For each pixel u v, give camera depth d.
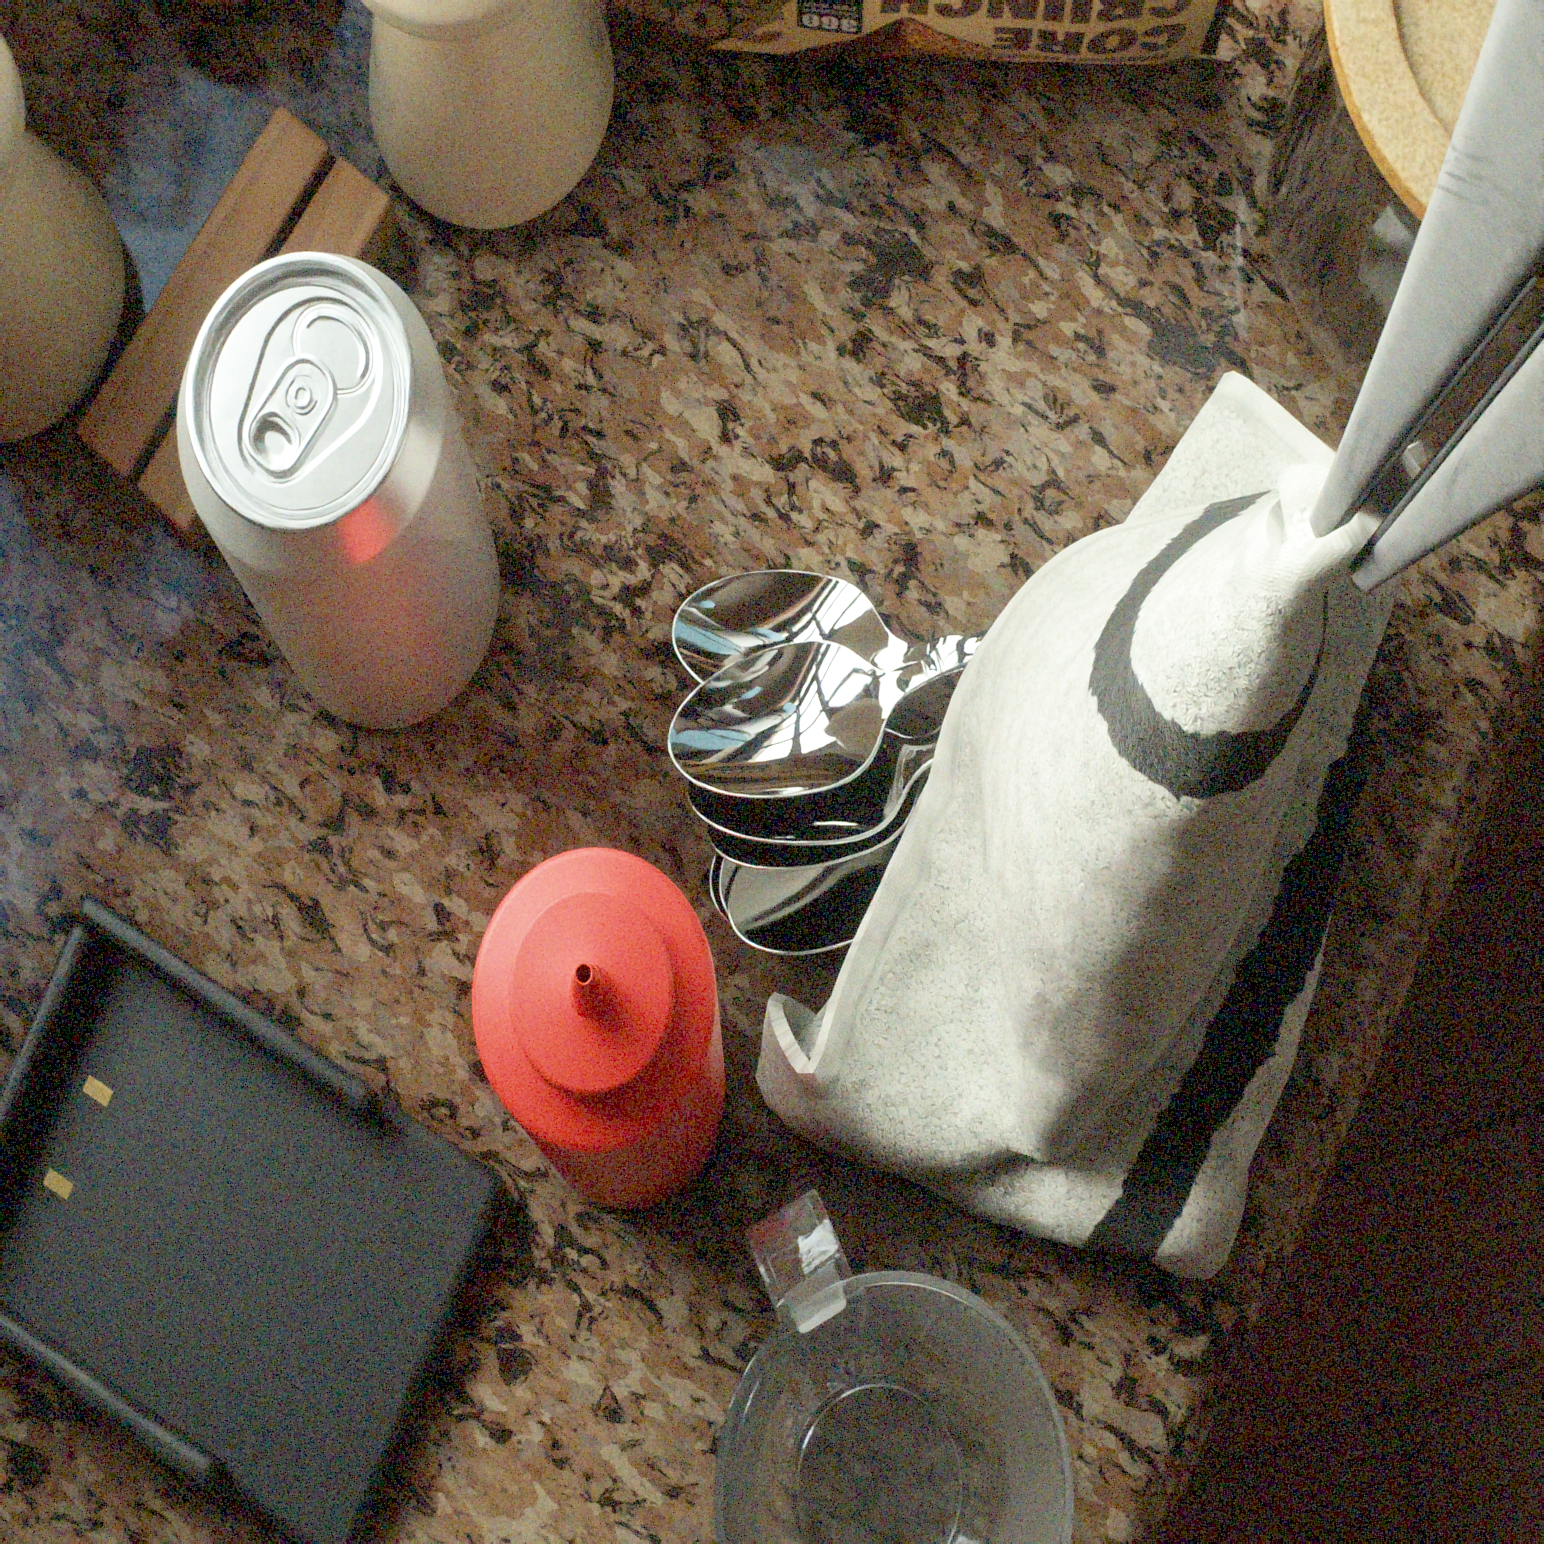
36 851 0.738
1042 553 0.753
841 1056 0.688
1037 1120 0.684
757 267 0.765
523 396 0.759
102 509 0.753
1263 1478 1.597
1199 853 0.535
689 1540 0.711
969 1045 0.709
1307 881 0.698
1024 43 0.752
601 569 0.751
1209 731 0.493
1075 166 0.771
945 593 0.751
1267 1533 1.592
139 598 0.749
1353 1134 1.629
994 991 0.706
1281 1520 1.593
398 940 0.735
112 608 0.749
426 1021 0.732
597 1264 0.722
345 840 0.739
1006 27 0.743
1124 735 0.526
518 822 0.740
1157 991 0.605
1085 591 0.635
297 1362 0.705
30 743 0.743
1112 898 0.568
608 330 0.762
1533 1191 1.625
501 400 0.759
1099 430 0.759
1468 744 0.746
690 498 0.755
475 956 0.734
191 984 0.702
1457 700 0.748
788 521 0.754
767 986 0.734
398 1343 0.706
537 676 0.747
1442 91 0.627
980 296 0.765
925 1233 0.724
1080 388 0.761
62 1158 0.713
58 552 0.751
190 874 0.737
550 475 0.755
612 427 0.758
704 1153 0.705
